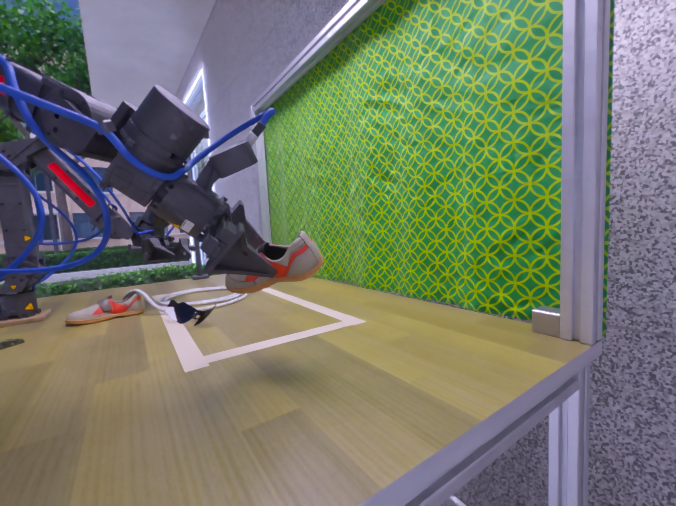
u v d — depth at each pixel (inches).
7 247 28.38
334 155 39.31
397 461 9.69
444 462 10.24
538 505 33.95
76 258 193.49
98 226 31.57
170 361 18.29
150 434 11.67
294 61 41.11
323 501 8.42
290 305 29.95
